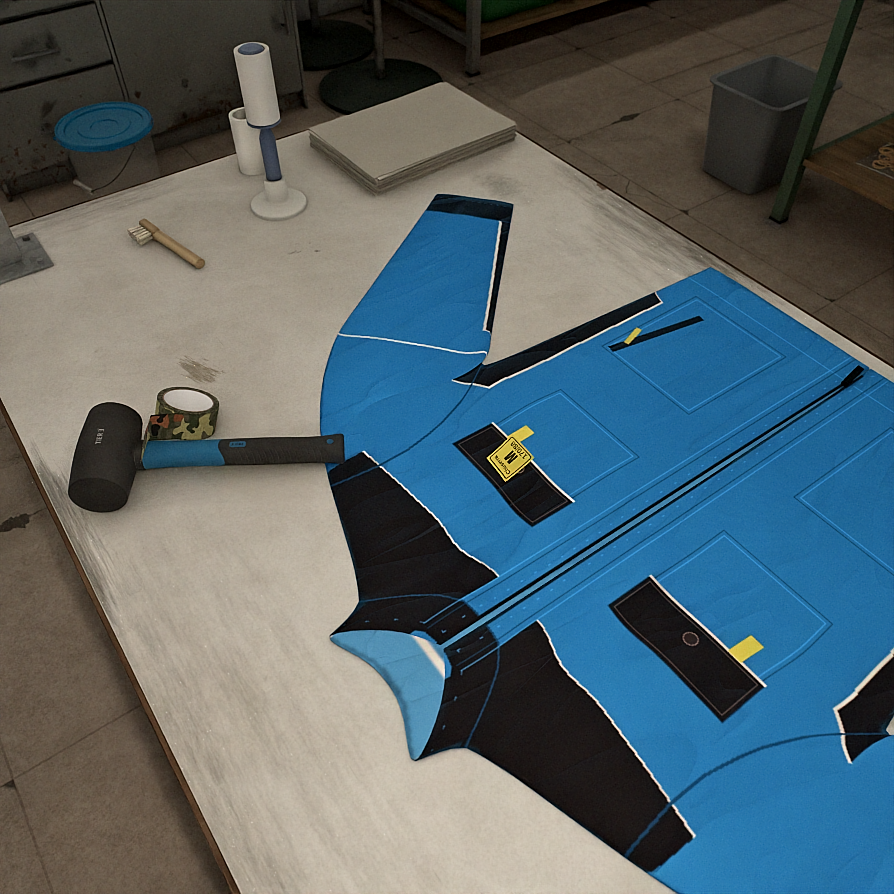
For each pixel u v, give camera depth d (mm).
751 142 2504
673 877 650
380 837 674
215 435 979
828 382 1027
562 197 1328
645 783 698
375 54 3037
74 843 1326
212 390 1032
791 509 893
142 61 2599
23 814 1357
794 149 2350
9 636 1579
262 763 716
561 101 3067
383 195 1336
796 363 1051
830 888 643
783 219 2503
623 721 734
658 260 1211
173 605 823
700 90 3120
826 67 2165
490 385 1029
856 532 872
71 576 1670
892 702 746
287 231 1269
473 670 767
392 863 661
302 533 882
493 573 840
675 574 838
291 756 720
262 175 1381
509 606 817
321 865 660
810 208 2566
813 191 2632
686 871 653
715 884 646
